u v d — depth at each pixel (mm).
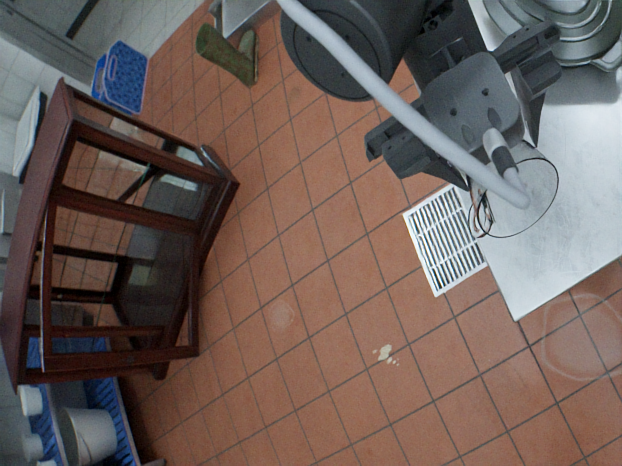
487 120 200
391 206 1351
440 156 307
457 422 1235
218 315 1260
